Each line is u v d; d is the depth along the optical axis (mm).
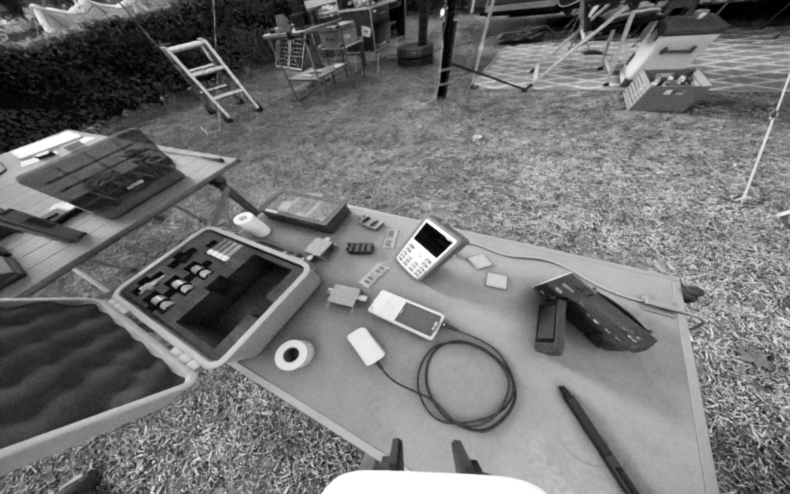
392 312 351
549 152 1514
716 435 613
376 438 280
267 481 661
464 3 5333
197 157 603
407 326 335
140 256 1340
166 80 3181
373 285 417
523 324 343
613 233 1055
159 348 295
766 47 2153
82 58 2500
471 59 3048
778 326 748
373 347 326
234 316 395
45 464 751
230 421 766
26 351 228
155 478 695
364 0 2475
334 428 291
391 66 3291
